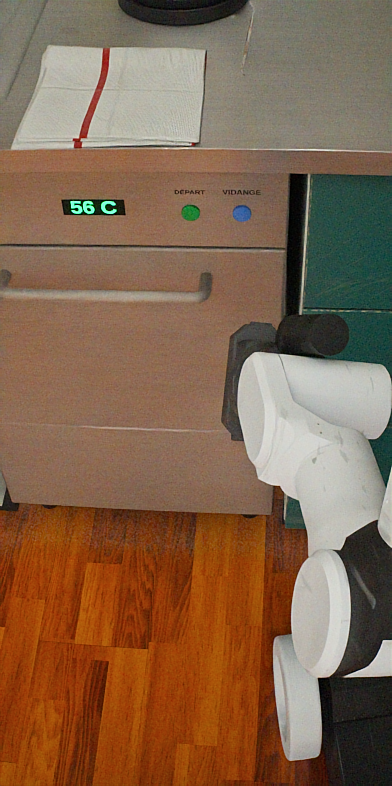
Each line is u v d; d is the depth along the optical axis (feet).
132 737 4.495
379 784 3.699
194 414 4.377
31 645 4.913
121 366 4.169
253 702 4.585
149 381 4.228
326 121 3.150
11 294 3.689
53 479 4.944
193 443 4.563
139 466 4.762
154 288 3.782
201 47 3.570
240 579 5.121
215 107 3.255
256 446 2.286
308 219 3.363
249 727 4.486
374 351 3.830
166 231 3.548
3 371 4.286
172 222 3.511
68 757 4.433
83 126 3.183
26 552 5.346
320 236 3.398
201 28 3.683
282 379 2.334
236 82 3.366
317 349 2.375
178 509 5.041
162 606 5.037
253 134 3.121
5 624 5.015
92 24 3.777
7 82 3.467
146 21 3.742
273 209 3.412
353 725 3.919
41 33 3.757
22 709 4.641
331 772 4.017
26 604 5.100
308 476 2.130
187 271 3.693
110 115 3.229
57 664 4.823
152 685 4.701
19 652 4.886
